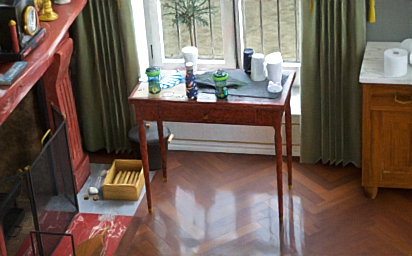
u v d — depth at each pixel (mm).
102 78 6450
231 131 6581
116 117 6609
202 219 5964
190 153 6654
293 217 5924
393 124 5767
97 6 6185
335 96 6139
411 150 5813
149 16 6695
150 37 6765
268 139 6551
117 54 6346
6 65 5187
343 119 6197
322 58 6048
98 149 6721
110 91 6483
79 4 5875
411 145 5799
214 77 5539
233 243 5731
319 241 5697
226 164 6502
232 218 5954
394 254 5547
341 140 6341
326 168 6383
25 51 5214
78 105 6732
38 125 6104
